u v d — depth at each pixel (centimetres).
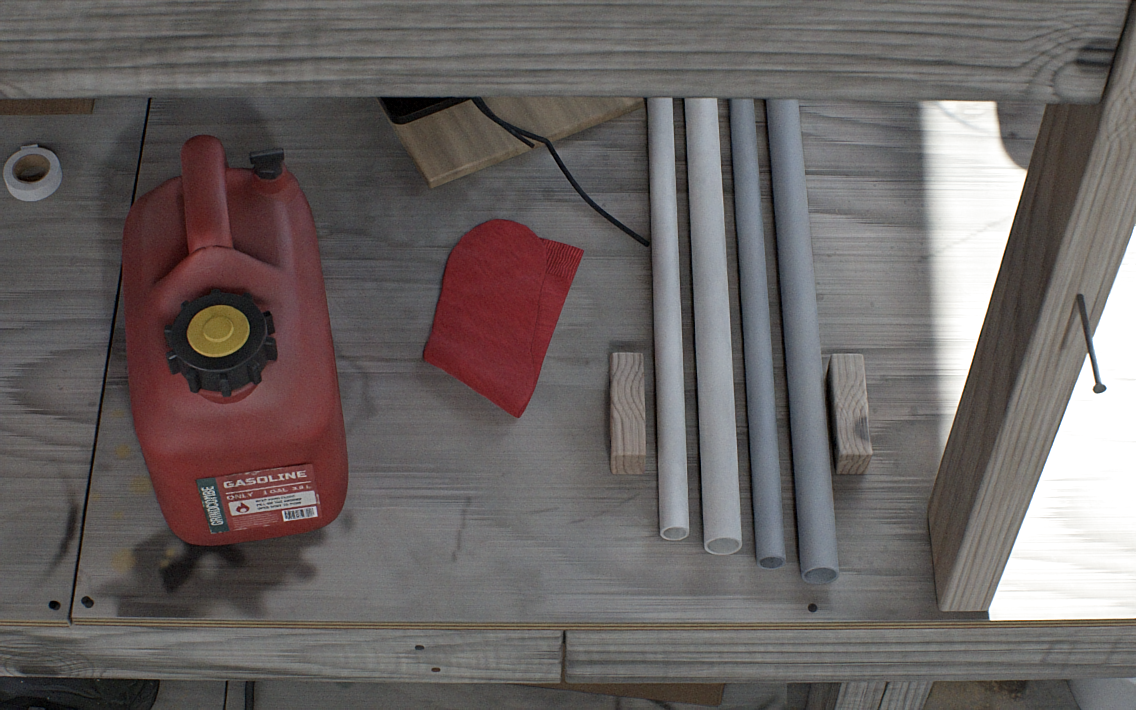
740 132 163.8
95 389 151.5
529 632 142.0
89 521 144.9
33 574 142.4
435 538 144.5
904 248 159.7
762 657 145.5
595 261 158.7
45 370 152.4
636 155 164.9
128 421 149.9
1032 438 122.2
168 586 142.0
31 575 142.3
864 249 159.6
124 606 141.0
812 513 142.8
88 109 166.9
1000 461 124.4
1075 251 106.7
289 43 94.4
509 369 151.9
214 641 143.4
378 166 164.1
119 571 142.6
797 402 148.5
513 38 94.2
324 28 93.6
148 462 134.6
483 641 143.2
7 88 96.8
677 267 156.4
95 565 142.9
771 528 142.7
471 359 152.0
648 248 159.5
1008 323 119.4
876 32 93.8
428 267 158.3
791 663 146.3
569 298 156.7
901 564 143.5
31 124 166.5
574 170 164.0
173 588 141.9
